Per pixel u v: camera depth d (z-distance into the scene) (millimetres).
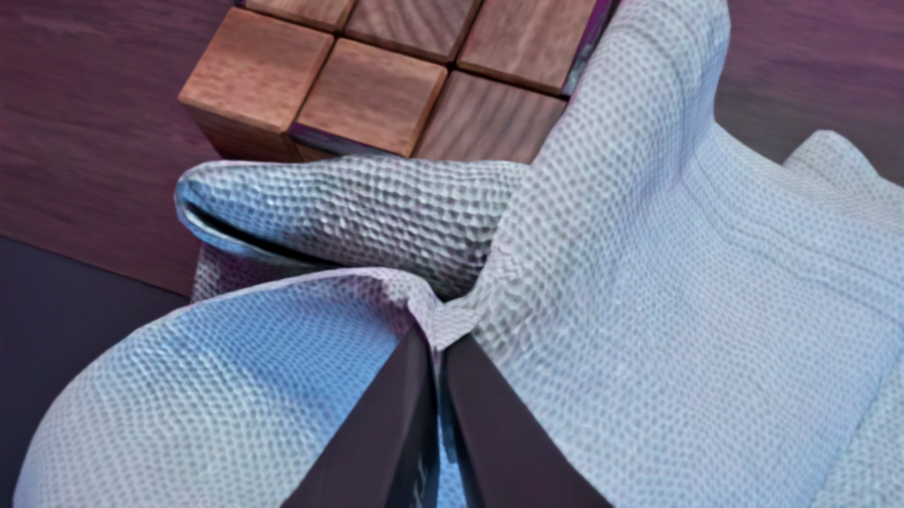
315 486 77
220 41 153
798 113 221
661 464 129
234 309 145
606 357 127
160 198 228
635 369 132
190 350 157
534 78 144
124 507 143
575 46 146
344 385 153
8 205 231
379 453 80
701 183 166
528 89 145
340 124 144
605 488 121
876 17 231
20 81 249
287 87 148
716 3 141
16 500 169
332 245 142
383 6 153
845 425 163
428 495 96
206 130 159
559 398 120
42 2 260
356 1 157
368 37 151
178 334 155
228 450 155
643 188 135
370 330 130
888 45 227
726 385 147
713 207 168
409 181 133
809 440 155
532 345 116
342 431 85
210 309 148
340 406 156
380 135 142
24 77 249
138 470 149
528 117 141
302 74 149
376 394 91
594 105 126
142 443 154
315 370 153
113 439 154
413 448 87
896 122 218
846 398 164
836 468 176
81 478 147
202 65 151
